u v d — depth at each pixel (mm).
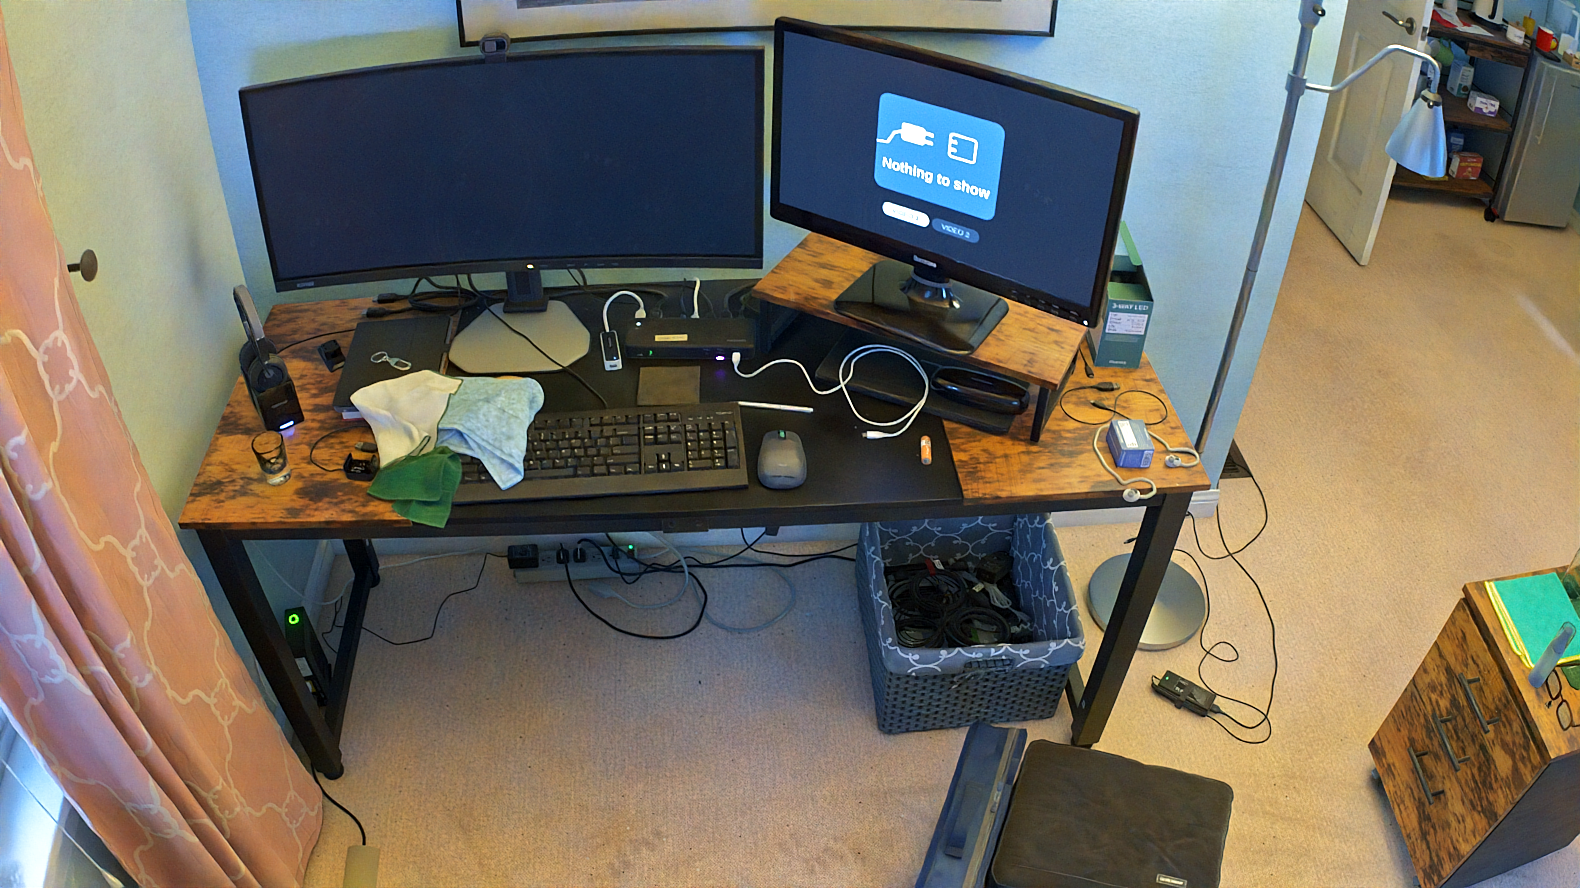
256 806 1677
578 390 1792
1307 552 2563
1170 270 2187
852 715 2213
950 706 2129
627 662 2304
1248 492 2731
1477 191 3987
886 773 2105
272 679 1802
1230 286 2222
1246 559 2548
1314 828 1959
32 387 1081
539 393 1736
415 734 2131
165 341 1649
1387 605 2420
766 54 1835
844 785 2083
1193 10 1813
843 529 2571
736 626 2388
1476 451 2872
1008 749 1815
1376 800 1996
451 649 2308
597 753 2124
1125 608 1849
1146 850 1678
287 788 1777
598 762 2108
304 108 1559
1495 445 2895
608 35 1761
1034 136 1488
